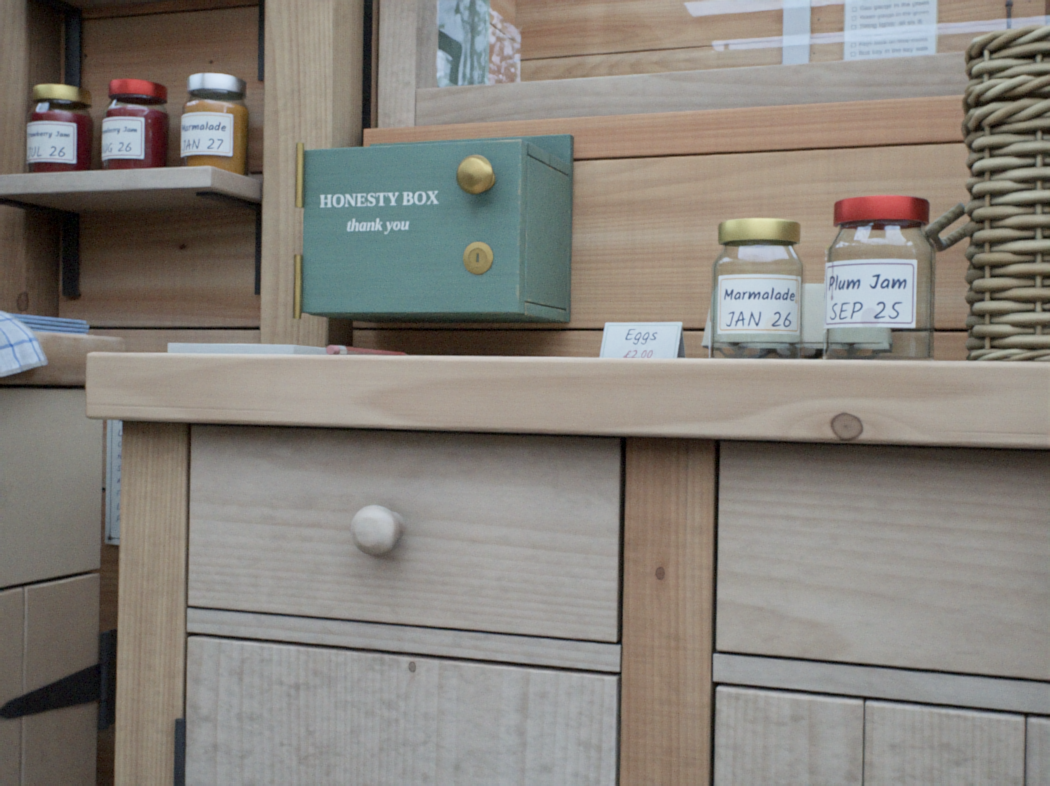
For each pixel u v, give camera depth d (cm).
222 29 140.7
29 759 111.5
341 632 92.0
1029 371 73.7
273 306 132.6
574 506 86.0
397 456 90.3
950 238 95.0
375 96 137.6
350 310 118.7
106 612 145.8
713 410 79.8
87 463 117.9
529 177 115.0
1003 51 78.8
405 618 90.1
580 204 127.1
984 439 74.5
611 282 126.0
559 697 86.3
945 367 75.3
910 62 119.3
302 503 92.8
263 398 90.5
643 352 117.1
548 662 86.8
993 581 77.2
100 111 146.1
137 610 97.5
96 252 146.4
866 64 120.6
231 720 94.8
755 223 92.4
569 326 127.5
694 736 83.2
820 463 80.6
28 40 143.3
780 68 123.3
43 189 131.5
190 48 142.1
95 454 118.9
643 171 125.0
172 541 96.5
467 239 114.8
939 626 78.2
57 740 114.8
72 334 114.2
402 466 90.2
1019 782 76.7
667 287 124.1
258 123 139.1
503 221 113.7
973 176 82.7
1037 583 76.4
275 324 132.5
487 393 84.9
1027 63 78.1
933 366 75.5
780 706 81.4
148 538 97.2
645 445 84.3
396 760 90.3
